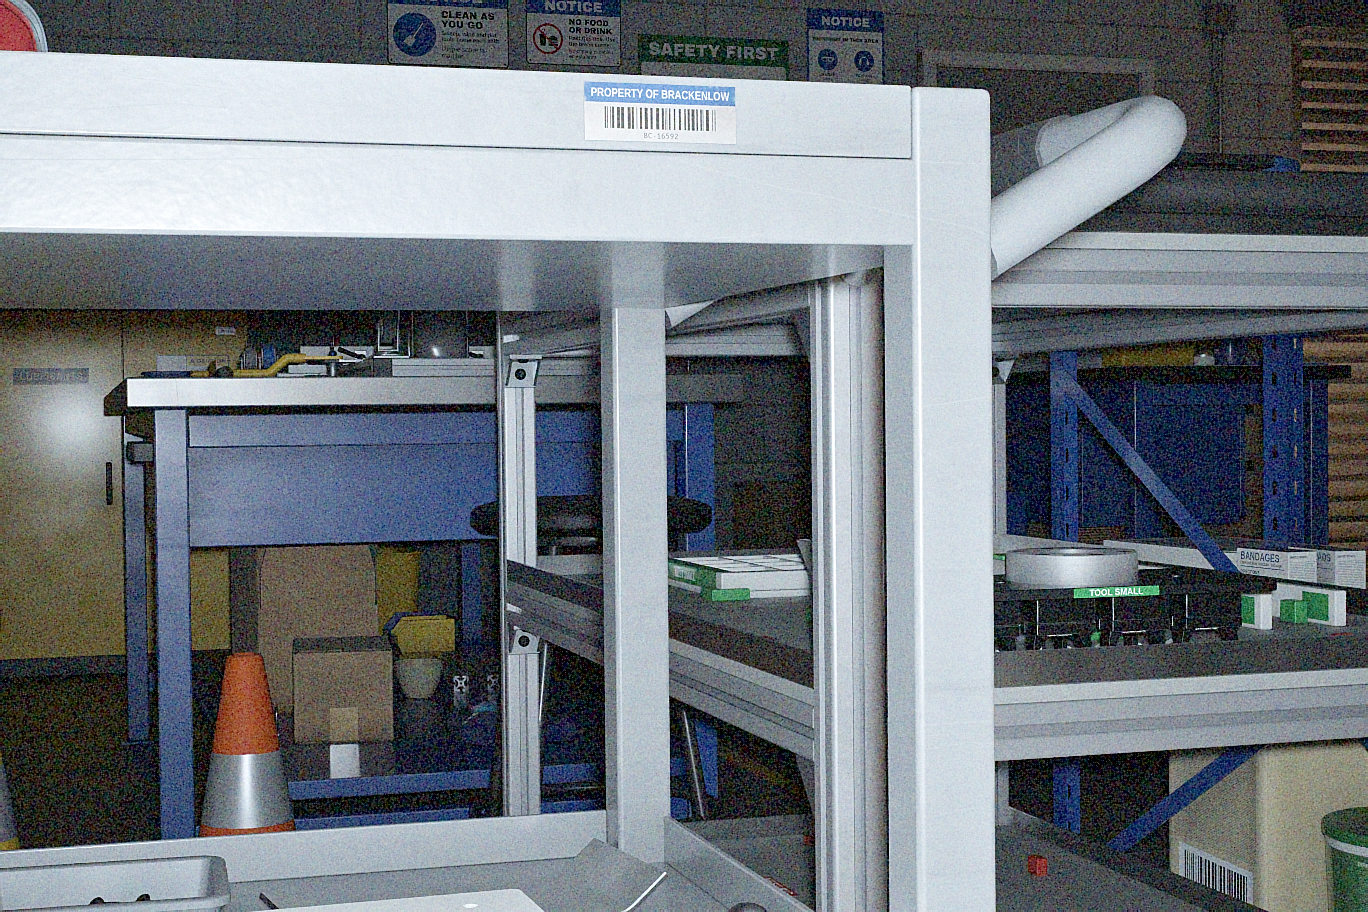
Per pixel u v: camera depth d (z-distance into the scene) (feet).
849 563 4.577
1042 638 4.965
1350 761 7.539
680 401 10.547
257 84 2.093
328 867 3.550
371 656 11.535
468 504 10.535
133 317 20.587
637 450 3.609
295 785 10.295
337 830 3.553
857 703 4.632
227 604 20.910
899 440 2.354
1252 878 7.575
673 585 7.604
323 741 11.511
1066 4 25.039
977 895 2.343
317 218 2.114
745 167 2.247
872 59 24.312
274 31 22.300
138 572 16.175
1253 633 5.779
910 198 2.304
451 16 22.849
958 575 2.327
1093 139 2.407
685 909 3.284
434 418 10.310
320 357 11.101
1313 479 16.000
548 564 8.193
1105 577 4.993
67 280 2.729
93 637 20.536
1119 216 4.758
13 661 20.476
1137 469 8.159
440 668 13.328
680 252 2.369
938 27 24.556
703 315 5.454
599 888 3.351
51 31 21.632
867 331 4.578
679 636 5.737
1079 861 7.946
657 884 3.247
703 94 2.230
